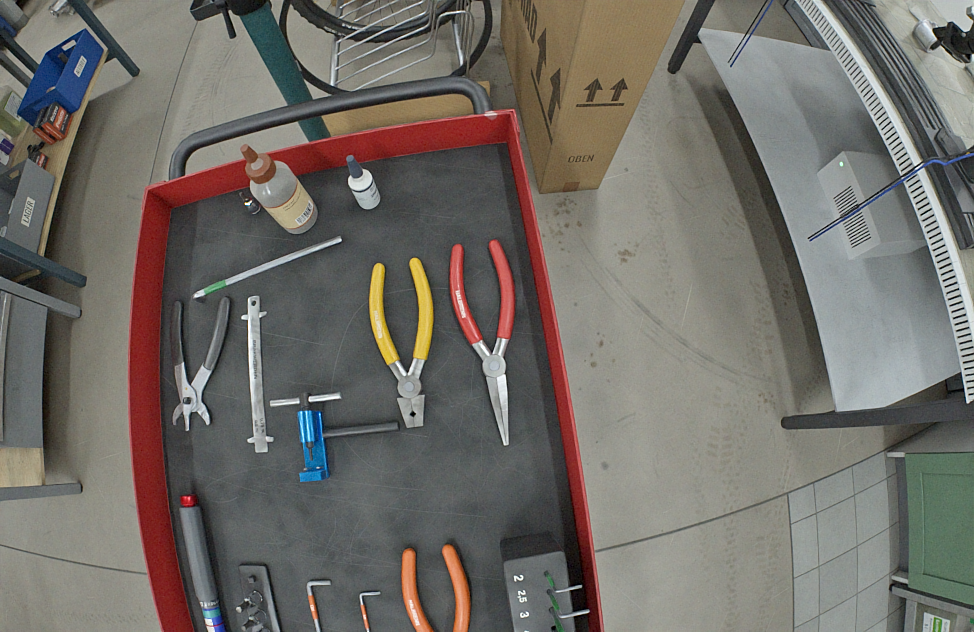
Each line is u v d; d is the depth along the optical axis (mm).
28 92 1045
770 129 1149
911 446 1073
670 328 1230
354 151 431
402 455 383
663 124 1402
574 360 1204
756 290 1265
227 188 438
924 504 925
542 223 1297
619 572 1069
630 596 1052
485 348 397
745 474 1132
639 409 1175
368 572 356
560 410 388
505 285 408
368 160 452
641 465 1140
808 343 1227
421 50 1464
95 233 1282
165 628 291
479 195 442
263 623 333
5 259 888
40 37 1675
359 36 1351
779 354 1217
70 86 1102
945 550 796
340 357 402
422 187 444
